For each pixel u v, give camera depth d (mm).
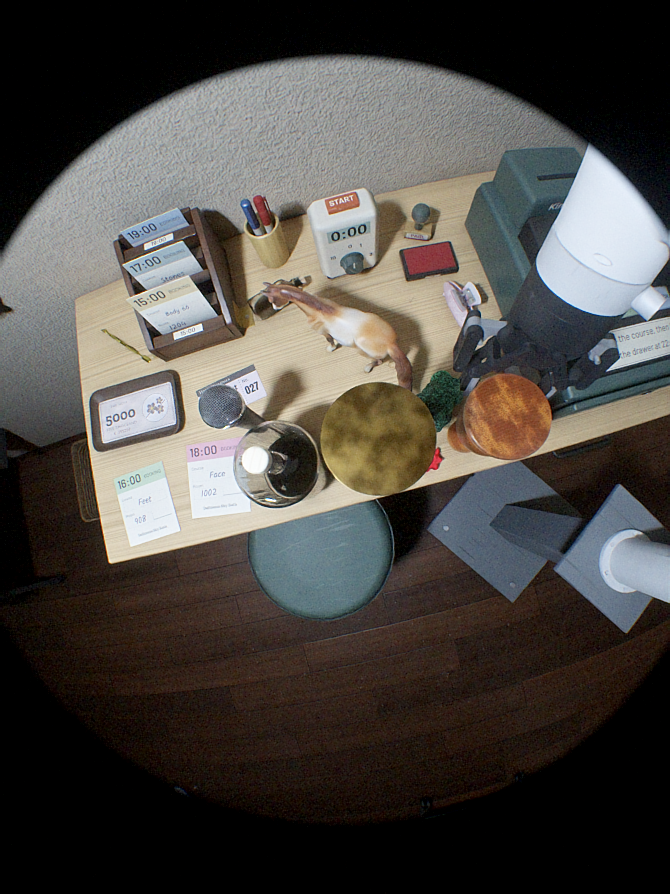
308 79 348
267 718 1224
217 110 361
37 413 1049
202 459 548
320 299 426
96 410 570
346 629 1241
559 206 394
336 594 744
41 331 669
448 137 483
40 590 1363
